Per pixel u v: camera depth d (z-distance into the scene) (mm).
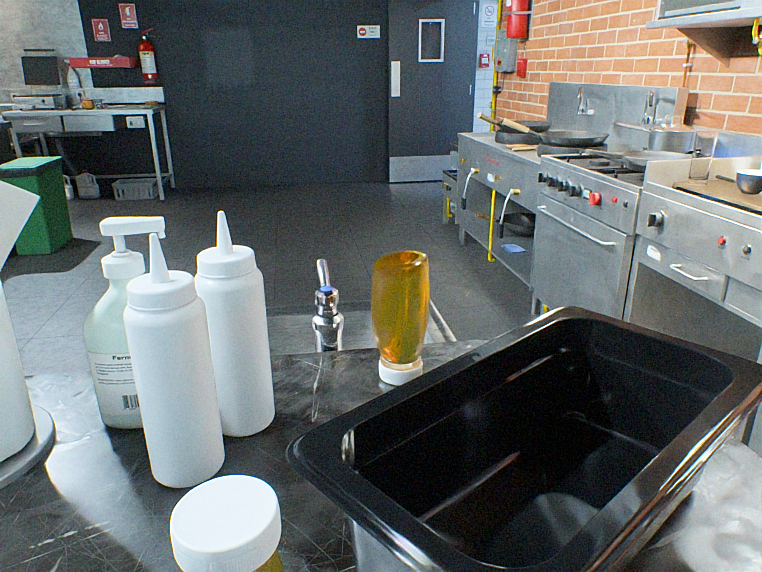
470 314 3070
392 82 6128
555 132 3234
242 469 467
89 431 519
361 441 359
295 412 543
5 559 385
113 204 5684
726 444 490
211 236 4561
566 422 516
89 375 614
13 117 5255
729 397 376
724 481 447
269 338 957
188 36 5852
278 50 6021
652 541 392
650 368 468
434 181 6612
